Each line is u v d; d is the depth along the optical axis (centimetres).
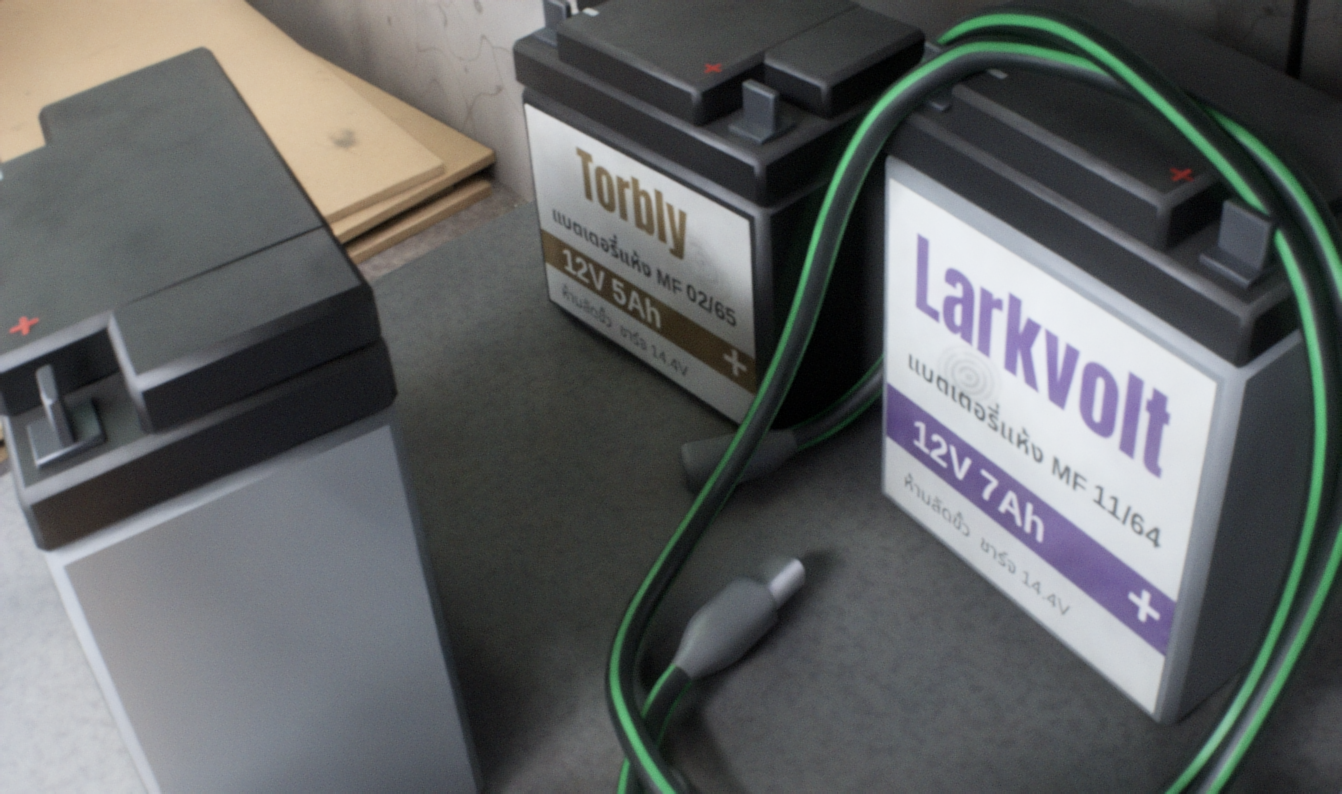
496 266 52.9
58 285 27.3
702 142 39.6
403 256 81.0
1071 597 35.9
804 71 39.4
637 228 44.0
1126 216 29.5
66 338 26.1
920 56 41.2
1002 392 35.3
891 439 40.3
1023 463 35.6
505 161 84.7
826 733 35.8
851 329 44.1
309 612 29.1
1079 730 35.2
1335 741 34.0
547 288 50.1
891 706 36.3
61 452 24.9
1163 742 34.6
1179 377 29.8
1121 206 29.5
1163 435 30.9
